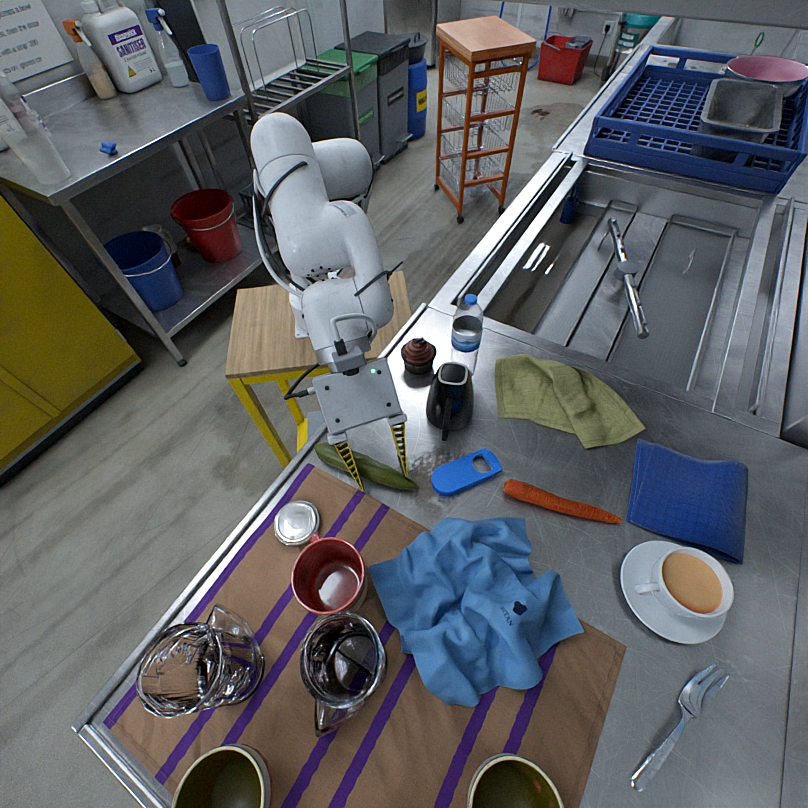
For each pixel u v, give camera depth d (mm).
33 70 1549
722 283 977
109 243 1829
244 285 2332
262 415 1082
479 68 4065
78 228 1390
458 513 604
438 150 2582
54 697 1258
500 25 2062
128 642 1335
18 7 1452
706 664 487
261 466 1675
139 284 1786
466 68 4081
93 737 467
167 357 2042
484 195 2752
